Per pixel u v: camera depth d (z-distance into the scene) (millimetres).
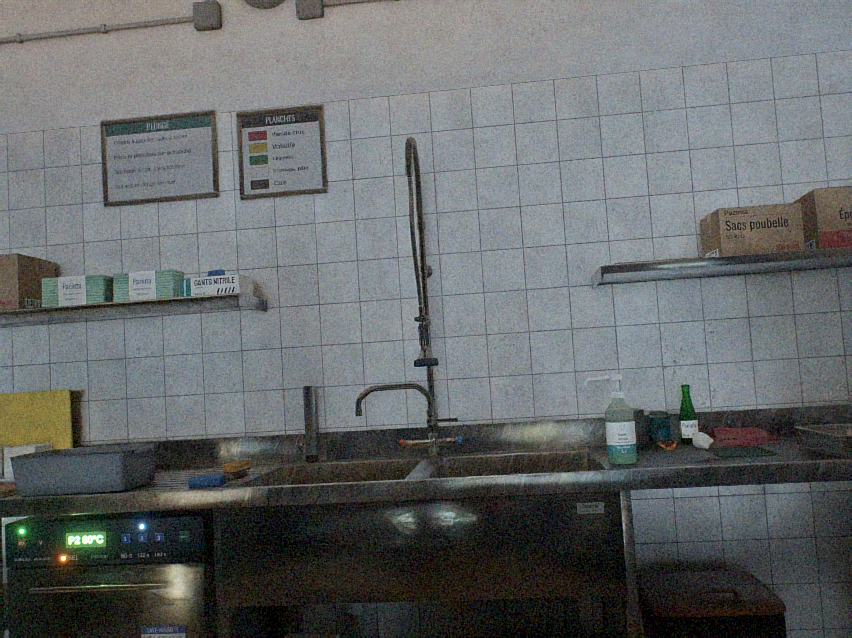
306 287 2863
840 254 2375
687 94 2751
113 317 2938
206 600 2170
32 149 3016
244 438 2839
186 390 2890
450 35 2859
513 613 2711
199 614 2162
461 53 2850
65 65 3021
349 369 2827
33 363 2963
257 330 2873
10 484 2598
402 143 2855
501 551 2066
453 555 2079
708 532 2656
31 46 3042
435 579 2081
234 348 2879
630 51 2782
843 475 1960
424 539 2090
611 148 2769
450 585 2075
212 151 2923
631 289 2733
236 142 2926
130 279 2722
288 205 2889
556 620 2694
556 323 2754
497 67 2832
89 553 2208
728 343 2685
